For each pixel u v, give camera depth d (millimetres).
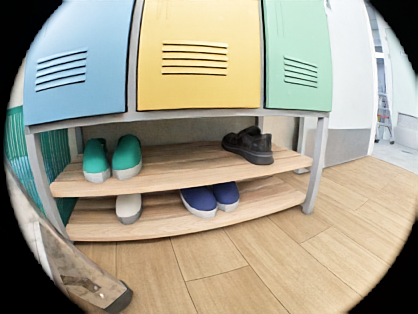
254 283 383
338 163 1204
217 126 947
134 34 326
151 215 582
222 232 601
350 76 1063
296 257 458
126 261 429
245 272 424
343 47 984
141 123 815
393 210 557
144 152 734
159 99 368
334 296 280
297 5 417
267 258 471
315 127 1024
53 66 257
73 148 714
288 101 479
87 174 441
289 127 1112
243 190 778
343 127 1134
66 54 261
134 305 285
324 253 449
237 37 388
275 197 711
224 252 506
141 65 336
